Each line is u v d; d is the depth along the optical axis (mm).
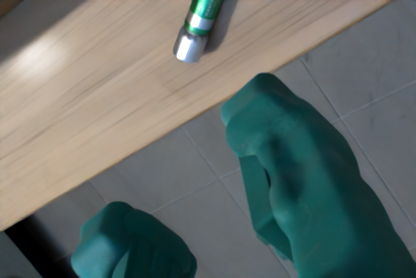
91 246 142
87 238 144
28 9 313
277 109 123
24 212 383
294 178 110
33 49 323
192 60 279
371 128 1145
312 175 106
